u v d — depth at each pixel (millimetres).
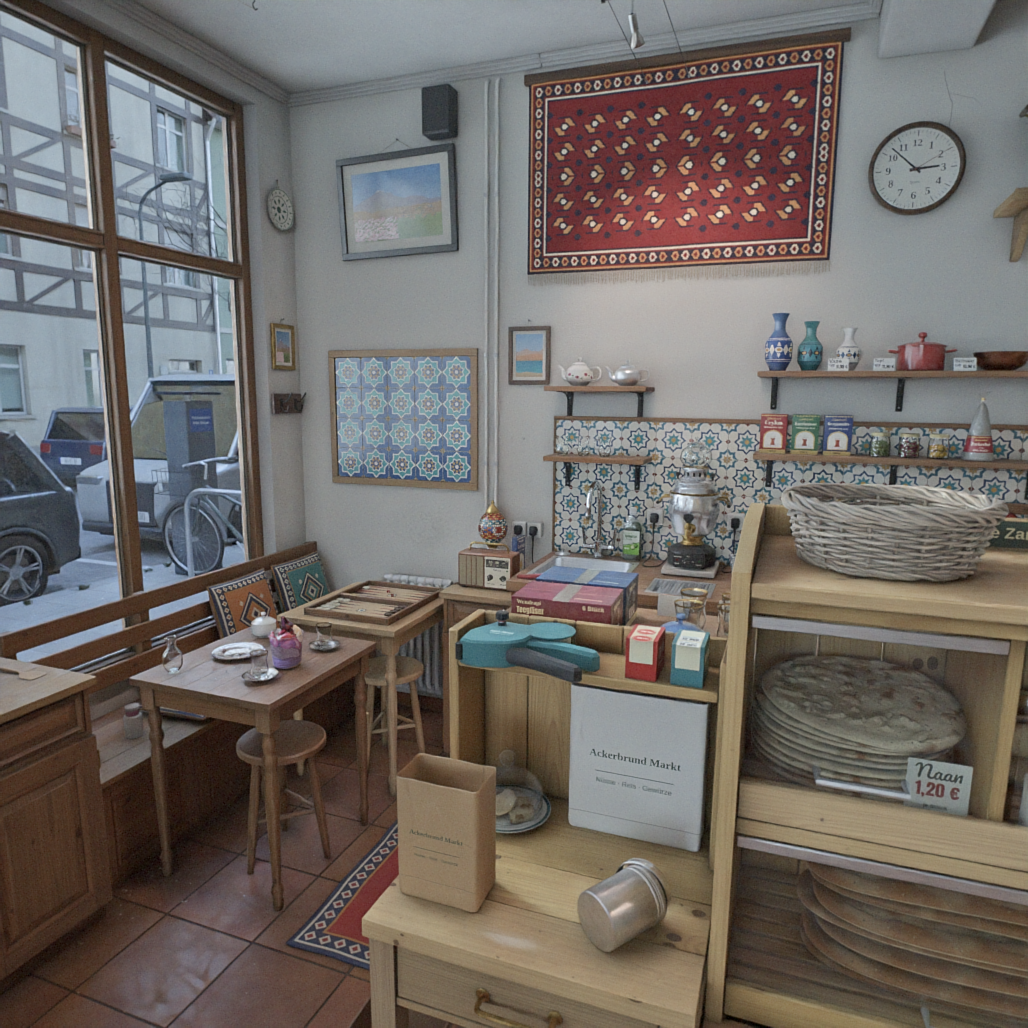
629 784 1282
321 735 2573
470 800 1075
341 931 2231
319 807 2558
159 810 2434
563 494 3386
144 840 2526
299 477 3859
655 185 3040
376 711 3803
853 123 2762
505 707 1437
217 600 3164
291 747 2483
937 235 2723
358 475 3759
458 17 2799
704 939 1056
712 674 1239
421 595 3311
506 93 3205
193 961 2112
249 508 3663
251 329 3550
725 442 3098
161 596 2961
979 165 2643
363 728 2718
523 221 3266
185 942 2185
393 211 3455
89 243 2707
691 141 2959
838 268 2856
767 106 2840
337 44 3022
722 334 3045
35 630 2463
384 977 1114
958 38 2523
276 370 3632
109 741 2596
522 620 1395
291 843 2678
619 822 1301
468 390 3473
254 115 3380
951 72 2629
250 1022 1907
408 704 3871
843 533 909
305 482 3893
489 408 3461
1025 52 2544
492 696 1444
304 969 2088
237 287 3482
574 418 3306
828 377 2833
